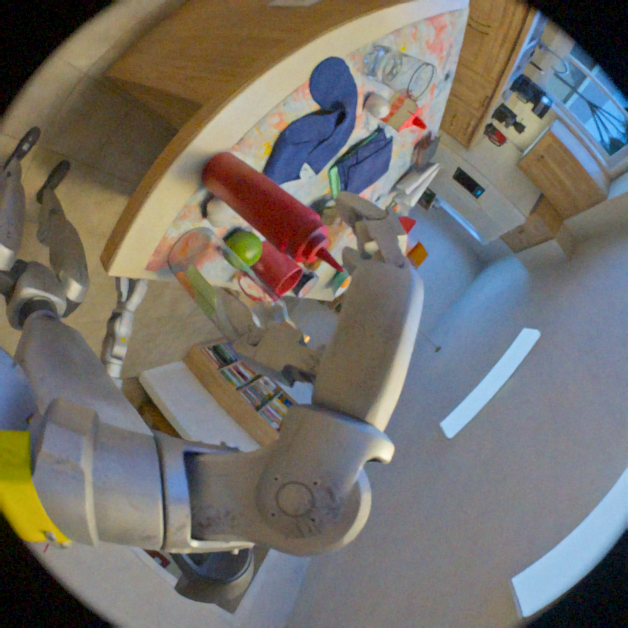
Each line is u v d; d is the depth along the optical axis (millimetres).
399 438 2572
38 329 196
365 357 105
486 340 2520
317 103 287
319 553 69
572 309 1317
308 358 133
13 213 169
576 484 486
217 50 220
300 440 93
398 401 3556
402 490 1698
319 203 579
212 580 150
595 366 814
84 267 409
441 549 856
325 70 233
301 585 1228
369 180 579
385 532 1352
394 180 876
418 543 1030
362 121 410
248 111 229
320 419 96
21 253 492
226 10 221
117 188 810
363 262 127
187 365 2775
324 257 246
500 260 3921
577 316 1215
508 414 1366
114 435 70
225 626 565
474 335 2927
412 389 3465
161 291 1655
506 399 1507
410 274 118
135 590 466
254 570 1234
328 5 181
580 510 358
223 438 2318
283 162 347
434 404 2533
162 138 813
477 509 934
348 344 109
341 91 292
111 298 1236
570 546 242
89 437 56
